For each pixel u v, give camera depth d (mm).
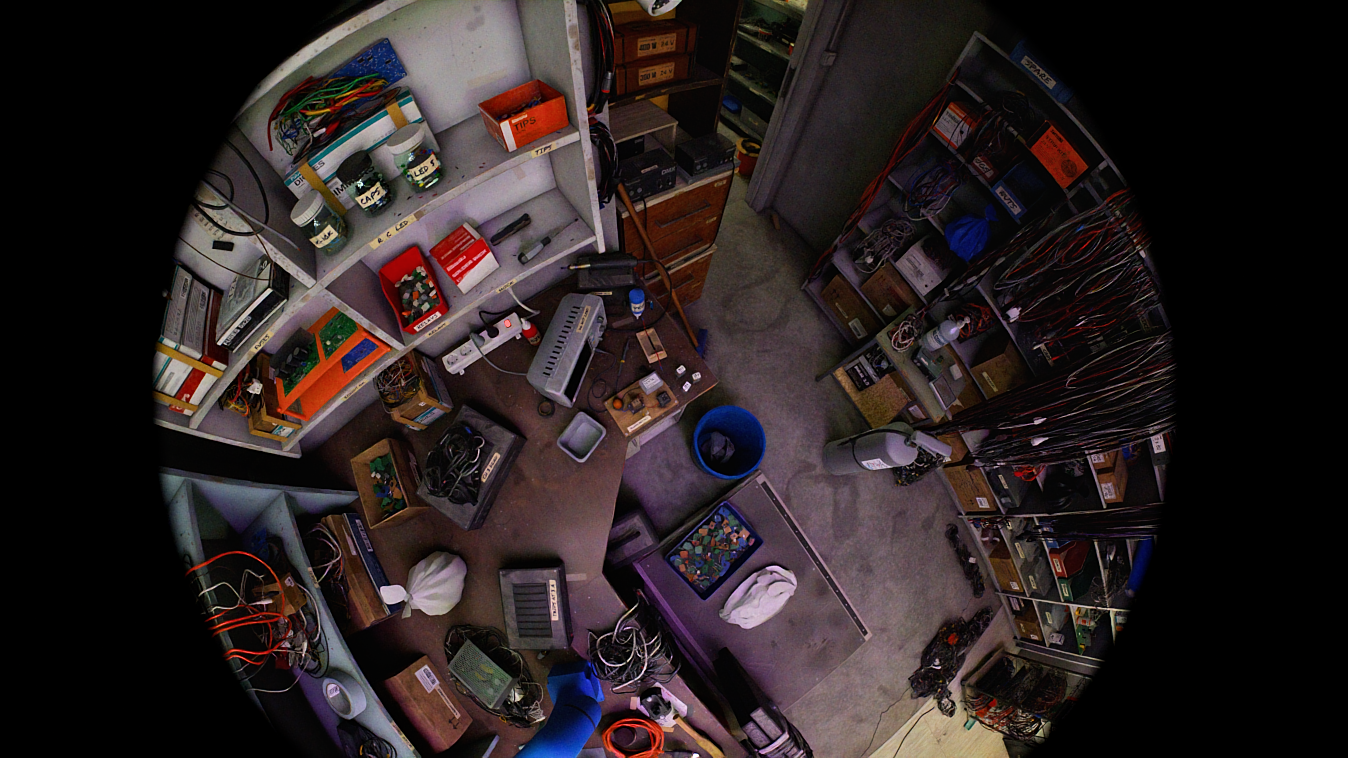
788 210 2301
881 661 1565
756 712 898
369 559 784
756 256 2267
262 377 473
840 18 973
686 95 1037
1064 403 783
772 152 1886
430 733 554
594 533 909
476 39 355
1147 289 368
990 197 1050
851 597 1682
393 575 816
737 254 2260
